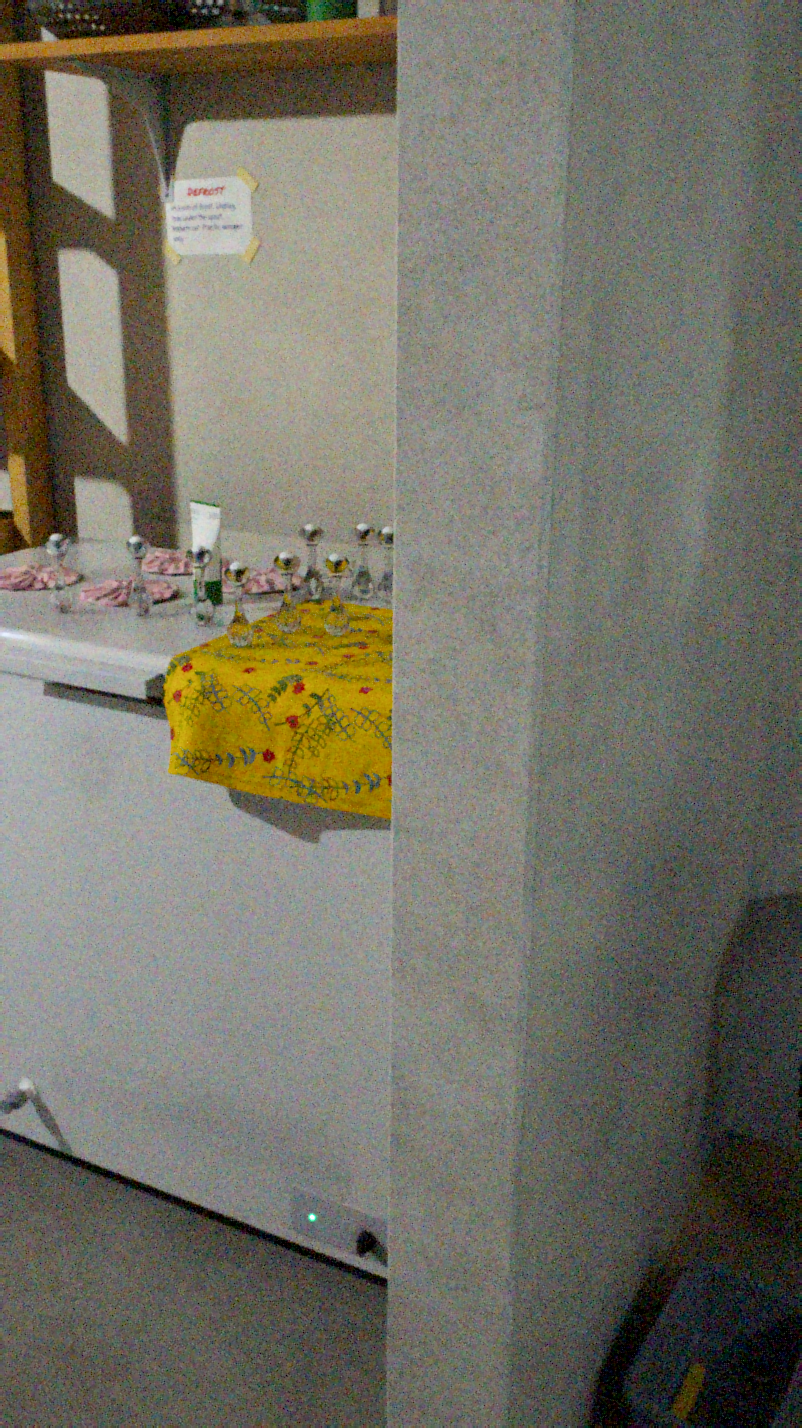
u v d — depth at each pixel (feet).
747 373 4.653
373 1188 5.559
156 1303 5.733
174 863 5.540
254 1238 6.111
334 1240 5.749
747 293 4.469
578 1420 4.936
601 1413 5.214
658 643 4.175
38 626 5.638
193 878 5.515
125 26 6.512
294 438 6.867
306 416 6.796
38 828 5.859
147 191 6.840
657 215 3.479
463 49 2.849
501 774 3.337
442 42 2.866
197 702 5.030
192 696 5.042
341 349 6.592
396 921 3.628
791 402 5.411
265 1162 5.815
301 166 6.403
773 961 6.482
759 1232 6.177
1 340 7.263
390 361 6.488
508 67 2.817
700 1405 5.237
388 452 6.639
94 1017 6.056
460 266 2.995
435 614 3.289
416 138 2.955
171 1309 5.701
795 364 5.360
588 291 3.113
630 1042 4.704
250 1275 5.893
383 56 5.823
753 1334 5.449
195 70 6.366
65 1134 6.402
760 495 5.168
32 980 6.181
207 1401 5.252
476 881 3.467
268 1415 5.192
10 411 7.381
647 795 4.358
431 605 3.287
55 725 5.625
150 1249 6.039
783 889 6.347
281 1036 5.547
